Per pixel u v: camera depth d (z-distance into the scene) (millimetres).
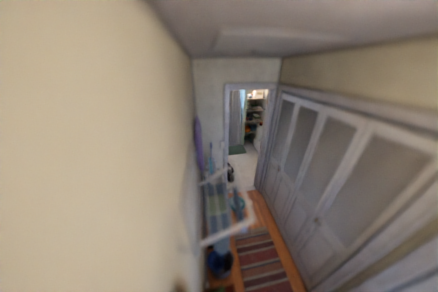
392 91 647
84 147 131
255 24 500
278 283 1466
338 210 1017
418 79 547
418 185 568
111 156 173
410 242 596
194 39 716
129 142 220
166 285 323
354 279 881
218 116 1930
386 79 667
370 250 769
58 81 107
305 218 1421
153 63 351
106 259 146
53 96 102
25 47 83
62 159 108
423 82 532
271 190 2248
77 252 113
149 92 318
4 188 70
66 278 100
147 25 314
